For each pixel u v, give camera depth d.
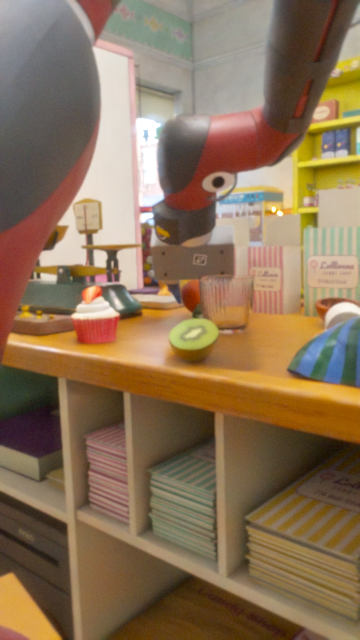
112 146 1.466
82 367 0.704
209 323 0.644
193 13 6.165
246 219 1.092
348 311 0.650
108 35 5.277
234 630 0.881
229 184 0.798
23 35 0.190
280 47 0.619
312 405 0.496
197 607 0.939
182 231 0.835
